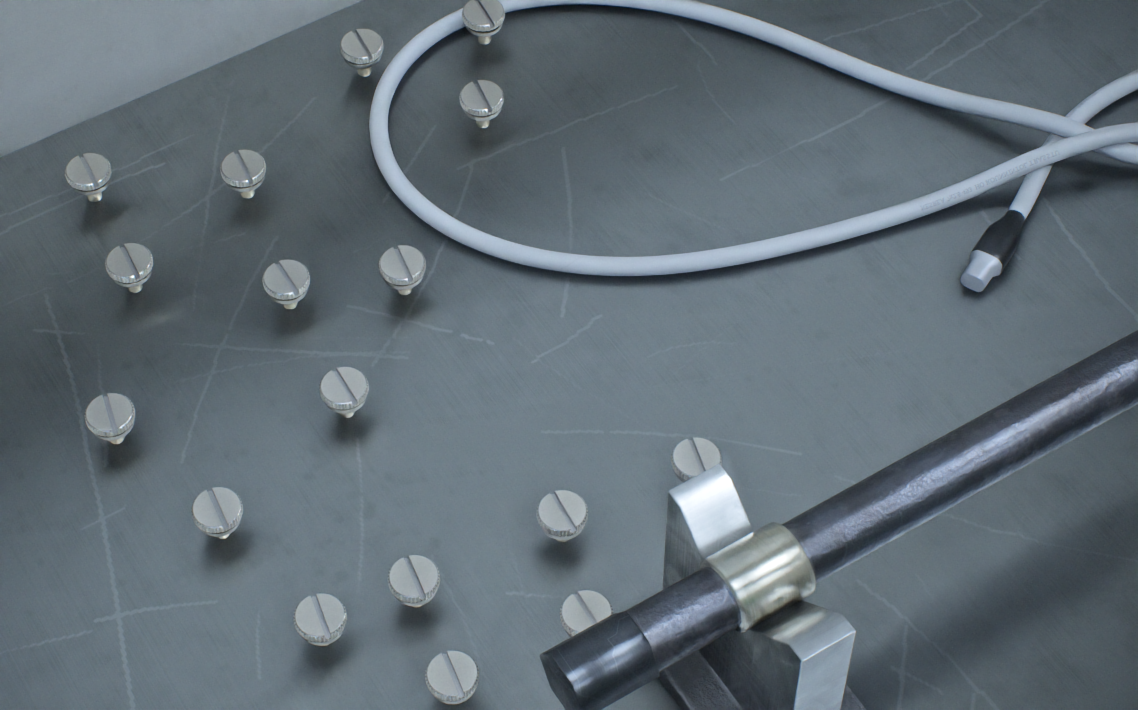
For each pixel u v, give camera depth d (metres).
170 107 0.814
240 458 0.717
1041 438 0.633
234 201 0.785
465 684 0.647
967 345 0.735
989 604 0.675
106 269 0.749
